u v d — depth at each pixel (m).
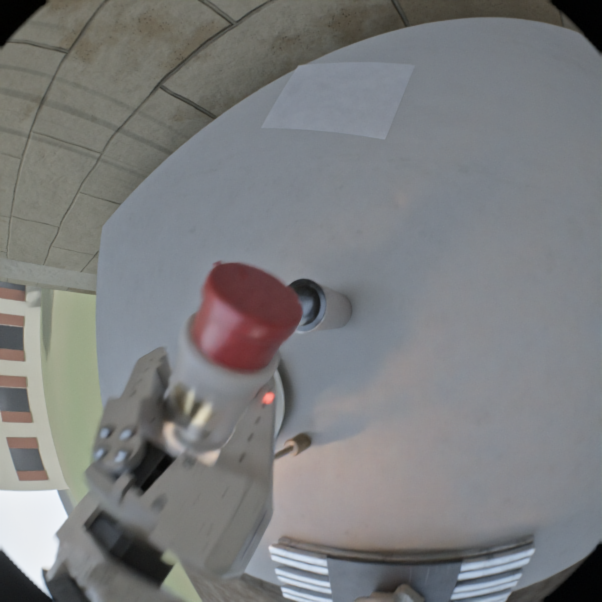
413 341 0.249
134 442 0.080
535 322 0.187
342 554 0.234
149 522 0.058
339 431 0.276
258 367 0.103
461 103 0.231
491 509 0.172
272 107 0.384
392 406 0.251
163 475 0.073
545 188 0.182
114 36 0.265
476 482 0.191
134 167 0.721
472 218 0.227
